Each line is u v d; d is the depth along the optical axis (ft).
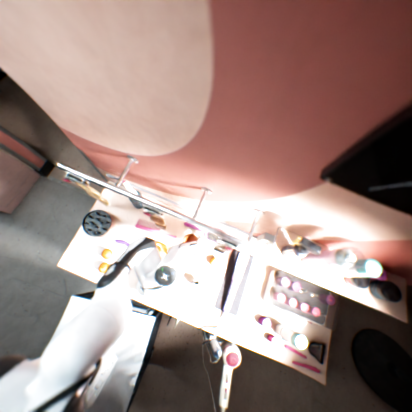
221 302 3.491
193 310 3.428
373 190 1.364
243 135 1.497
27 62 1.750
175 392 5.410
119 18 1.090
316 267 2.437
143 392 5.356
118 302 1.784
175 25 1.004
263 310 3.527
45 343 5.474
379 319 6.404
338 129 1.163
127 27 1.111
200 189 2.714
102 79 1.547
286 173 1.704
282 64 0.973
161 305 3.406
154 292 3.270
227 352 3.159
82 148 3.055
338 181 1.418
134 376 3.181
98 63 1.419
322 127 1.192
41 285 5.815
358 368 5.927
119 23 1.112
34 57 1.656
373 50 0.826
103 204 3.425
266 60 0.984
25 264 5.929
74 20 1.223
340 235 2.348
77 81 1.685
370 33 0.794
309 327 3.517
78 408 1.435
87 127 2.367
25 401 1.374
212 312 3.446
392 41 0.801
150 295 3.198
